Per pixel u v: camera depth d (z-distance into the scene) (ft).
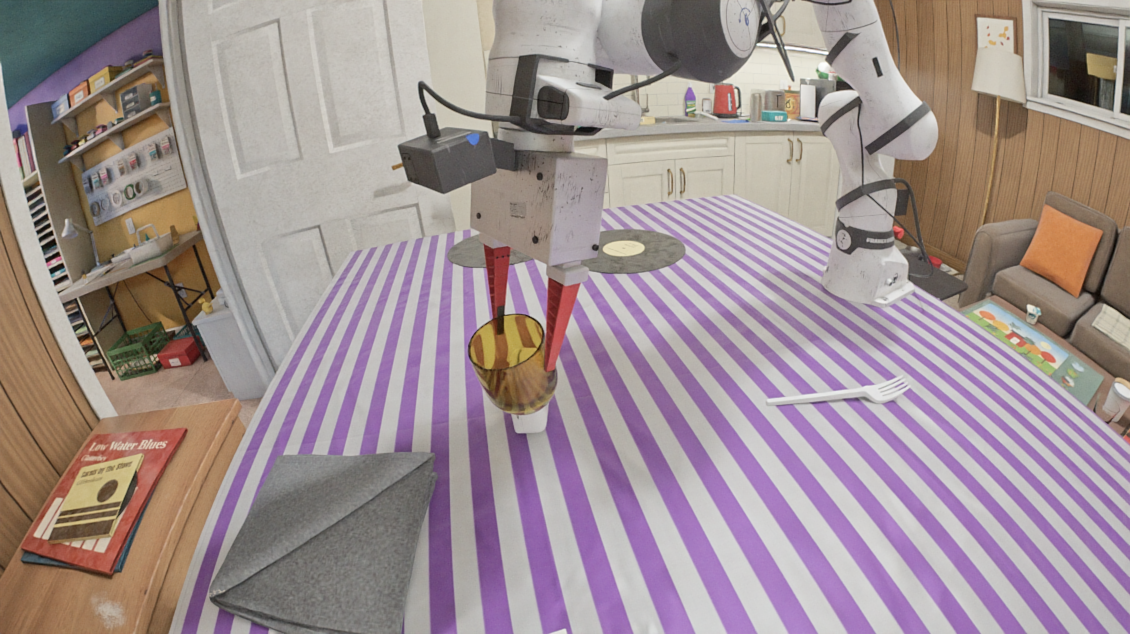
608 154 7.020
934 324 2.079
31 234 1.477
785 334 2.198
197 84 3.520
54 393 1.637
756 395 1.813
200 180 4.106
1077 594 0.552
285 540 1.232
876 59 1.676
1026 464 1.091
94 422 2.001
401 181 4.735
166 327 8.326
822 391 1.767
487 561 1.254
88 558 1.027
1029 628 0.577
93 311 6.774
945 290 4.202
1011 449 1.186
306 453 1.717
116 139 5.933
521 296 2.889
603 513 1.388
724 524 1.281
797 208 8.206
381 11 3.830
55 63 4.281
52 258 6.467
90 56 4.910
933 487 1.186
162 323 8.253
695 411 1.778
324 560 1.196
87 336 7.101
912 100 1.694
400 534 1.303
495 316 1.496
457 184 0.949
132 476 1.519
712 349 2.157
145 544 1.232
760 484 1.398
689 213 4.197
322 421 1.909
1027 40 4.098
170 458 1.703
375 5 3.770
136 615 0.918
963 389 1.573
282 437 1.811
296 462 1.576
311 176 4.428
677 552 1.219
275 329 5.105
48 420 1.530
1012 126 5.300
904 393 1.649
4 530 0.904
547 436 1.743
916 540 1.034
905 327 2.099
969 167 6.785
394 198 4.802
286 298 4.980
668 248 3.389
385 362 2.329
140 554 1.179
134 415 2.066
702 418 1.736
